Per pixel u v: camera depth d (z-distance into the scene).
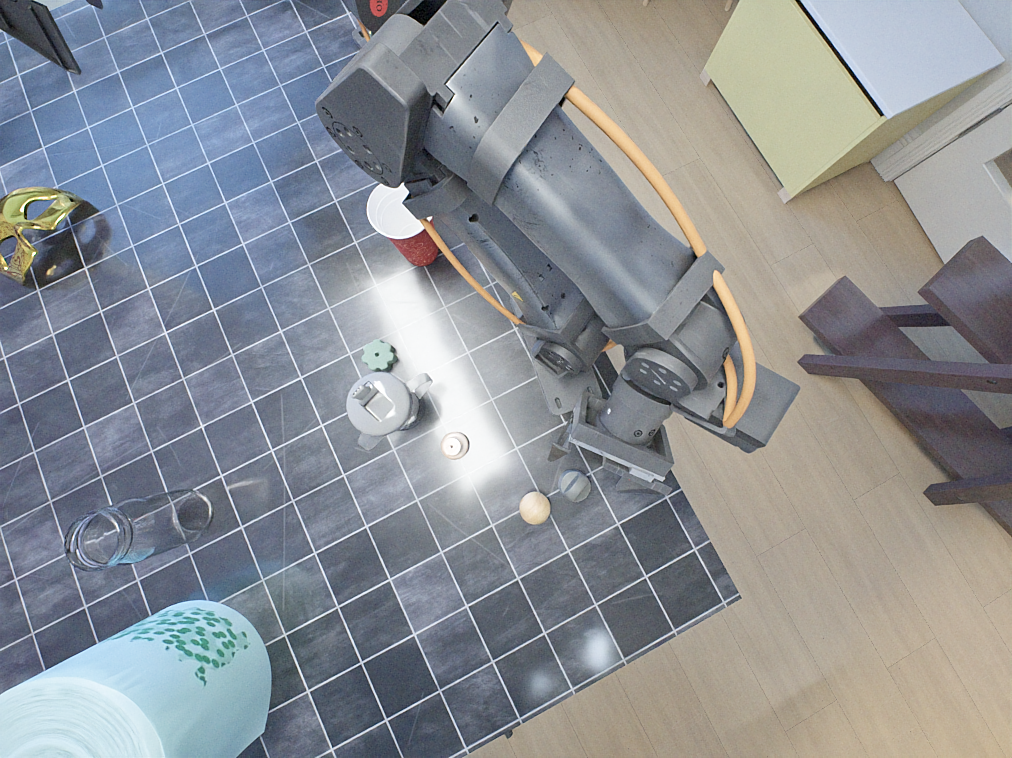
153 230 0.548
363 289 0.536
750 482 1.193
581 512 0.494
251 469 0.501
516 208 0.208
